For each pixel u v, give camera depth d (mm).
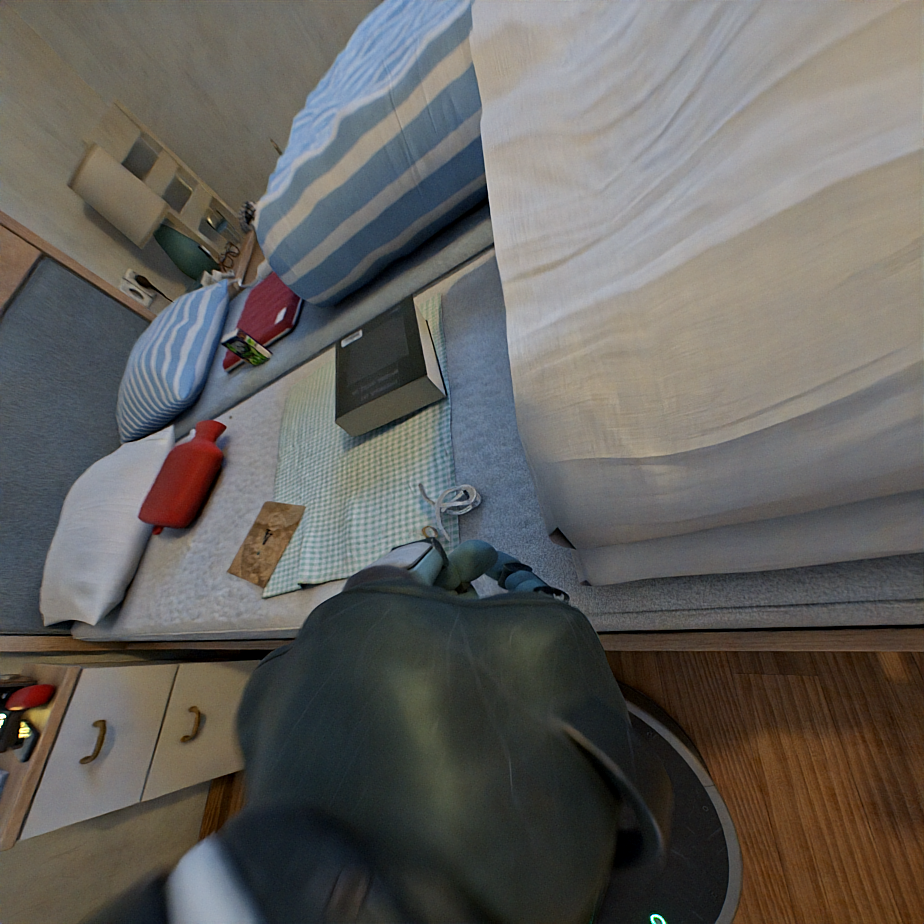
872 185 59
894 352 60
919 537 135
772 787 568
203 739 872
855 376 64
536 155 107
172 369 870
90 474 810
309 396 603
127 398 923
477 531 336
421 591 66
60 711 665
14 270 913
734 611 227
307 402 600
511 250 101
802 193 63
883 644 271
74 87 1137
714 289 71
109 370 1054
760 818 564
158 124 1262
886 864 490
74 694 689
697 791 429
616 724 56
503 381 383
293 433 589
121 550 720
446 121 405
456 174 452
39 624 854
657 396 76
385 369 418
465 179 459
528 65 133
